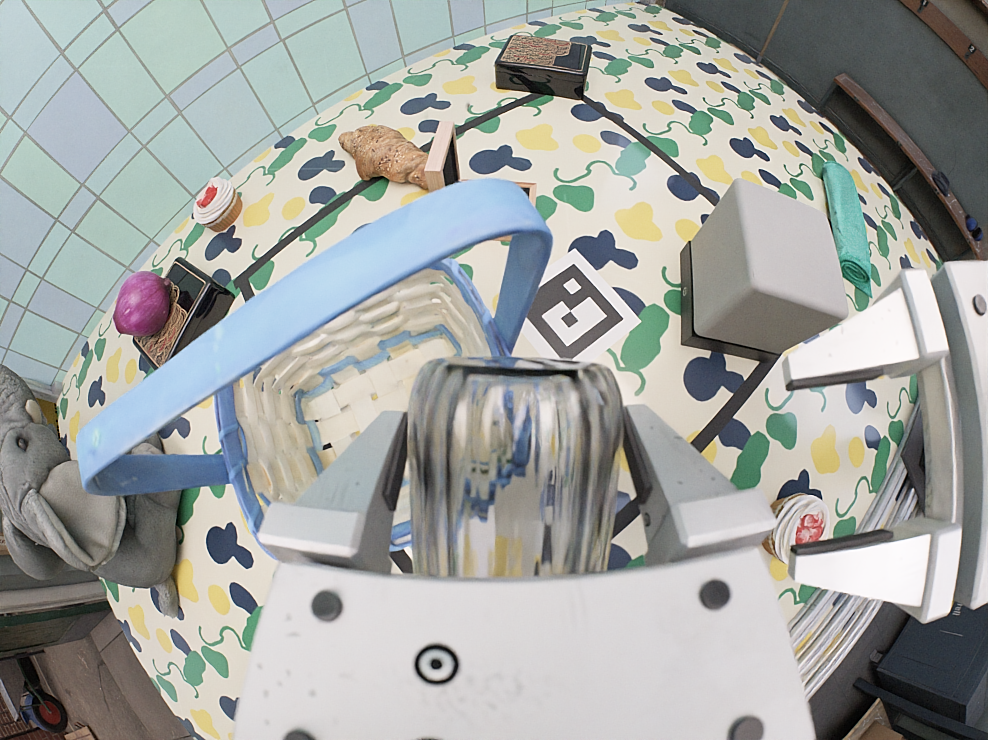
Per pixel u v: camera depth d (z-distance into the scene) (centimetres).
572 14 48.8
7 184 10.8
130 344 34.2
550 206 36.0
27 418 13.2
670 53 45.1
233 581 27.2
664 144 38.5
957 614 42.8
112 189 25.7
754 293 20.6
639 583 5.6
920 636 54.5
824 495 27.5
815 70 118.2
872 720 46.6
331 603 5.2
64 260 24.6
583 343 32.2
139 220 32.3
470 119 39.9
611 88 41.5
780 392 30.5
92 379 33.3
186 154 31.6
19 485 10.4
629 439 10.4
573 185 36.7
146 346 29.0
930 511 5.7
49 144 13.7
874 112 92.6
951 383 5.1
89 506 16.6
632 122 39.5
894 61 68.2
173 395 8.3
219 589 26.8
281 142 41.1
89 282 30.4
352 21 32.2
